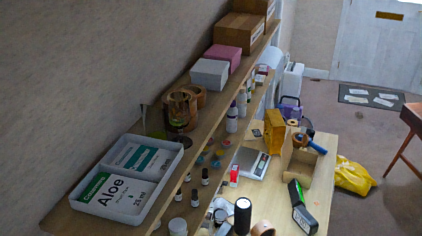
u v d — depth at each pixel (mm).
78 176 906
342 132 3792
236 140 1555
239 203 1534
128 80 1046
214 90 1299
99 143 967
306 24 4531
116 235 769
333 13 4353
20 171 715
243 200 1548
